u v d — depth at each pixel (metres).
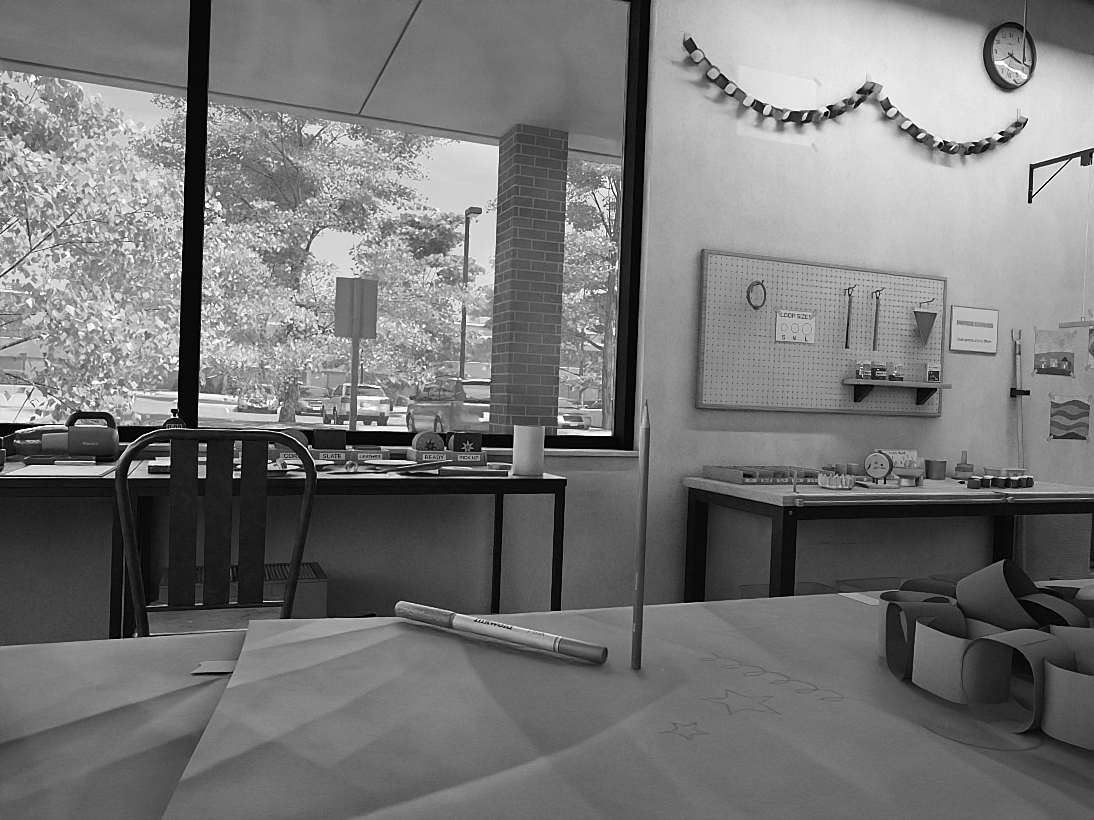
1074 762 0.461
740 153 3.497
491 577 3.142
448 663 0.576
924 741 0.482
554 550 2.564
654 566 3.398
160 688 0.522
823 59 3.640
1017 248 4.099
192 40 2.765
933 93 3.875
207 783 0.352
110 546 2.666
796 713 0.519
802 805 0.399
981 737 0.491
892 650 0.620
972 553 4.043
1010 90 4.054
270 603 1.665
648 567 3.388
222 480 1.605
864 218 3.747
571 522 3.257
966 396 4.002
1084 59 4.237
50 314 7.075
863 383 3.597
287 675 0.514
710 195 3.449
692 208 3.419
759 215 3.540
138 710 0.485
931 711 0.532
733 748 0.462
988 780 0.434
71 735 0.447
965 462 3.846
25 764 0.411
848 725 0.503
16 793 0.382
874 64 3.744
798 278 3.593
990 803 0.408
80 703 0.492
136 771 0.408
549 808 0.376
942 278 3.892
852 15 3.692
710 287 3.433
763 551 3.593
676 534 3.432
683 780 0.420
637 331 3.403
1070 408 4.265
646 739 0.470
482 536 3.124
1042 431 4.197
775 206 3.569
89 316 7.387
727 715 0.511
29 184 6.819
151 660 0.574
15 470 2.160
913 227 3.853
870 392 3.755
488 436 3.248
